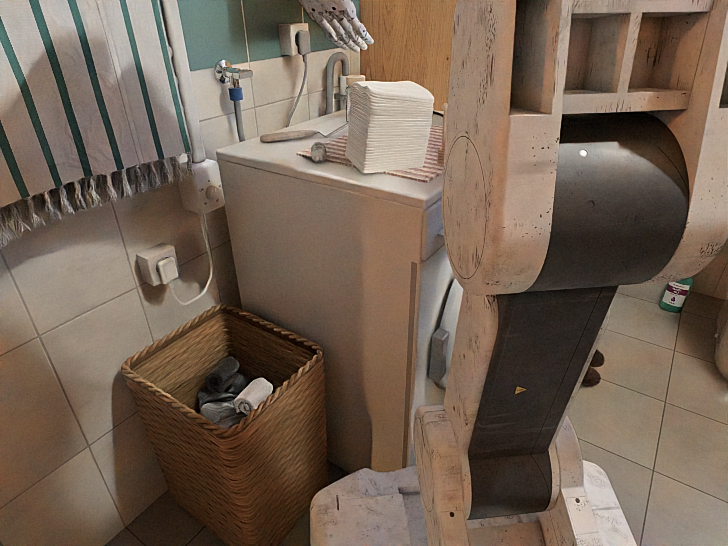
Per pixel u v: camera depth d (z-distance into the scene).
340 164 0.925
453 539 0.584
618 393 1.548
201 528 1.173
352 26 0.708
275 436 0.970
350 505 0.817
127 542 1.145
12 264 0.802
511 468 0.613
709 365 1.658
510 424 0.571
